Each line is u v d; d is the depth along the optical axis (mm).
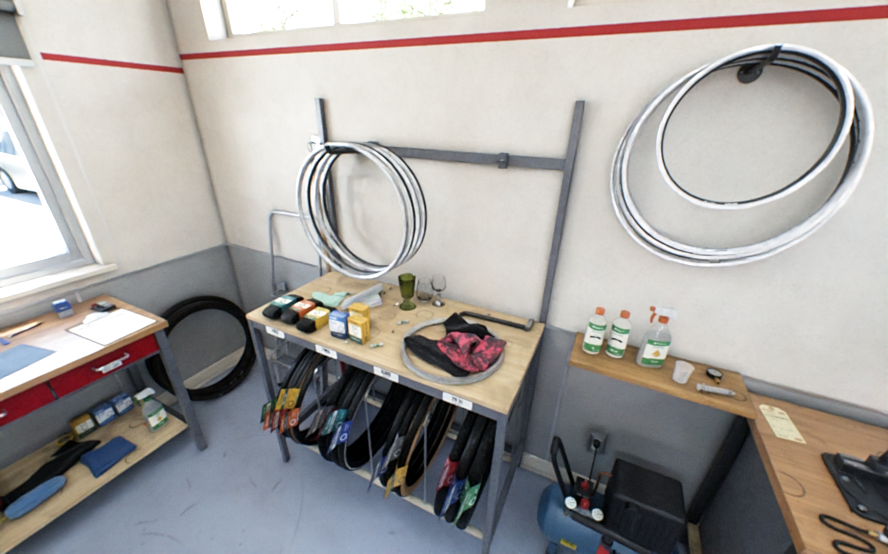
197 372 2567
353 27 1535
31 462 1777
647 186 1272
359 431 2261
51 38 1611
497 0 1261
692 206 1235
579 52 1212
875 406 1218
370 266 1893
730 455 1437
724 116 1109
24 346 1535
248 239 2437
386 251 1929
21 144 1664
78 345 1552
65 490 1652
